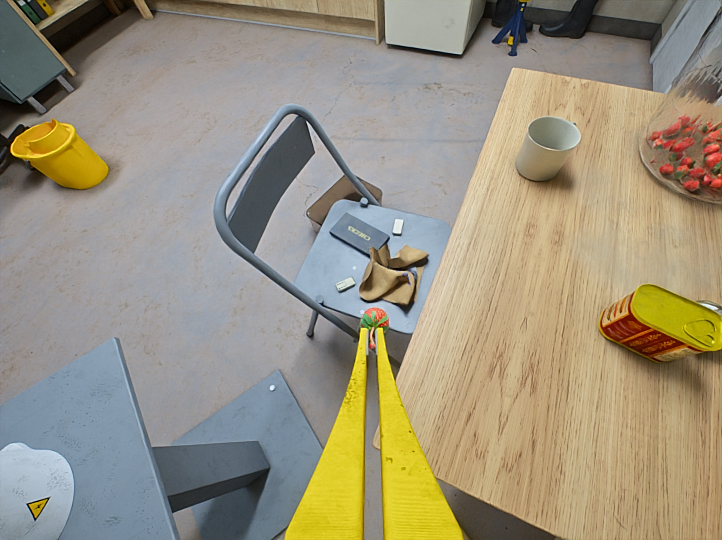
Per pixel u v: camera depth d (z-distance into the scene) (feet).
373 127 5.900
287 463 3.371
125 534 1.216
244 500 3.237
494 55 6.740
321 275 2.782
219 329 4.206
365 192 3.033
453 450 1.284
